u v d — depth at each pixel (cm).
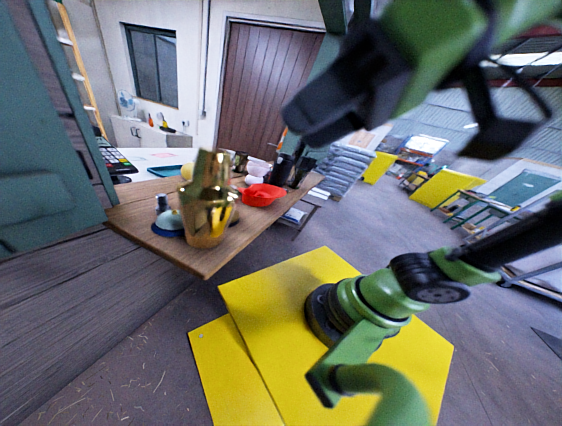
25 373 43.3
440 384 34.2
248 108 169.8
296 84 143.2
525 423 85.8
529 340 135.0
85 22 173.5
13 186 17.7
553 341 139.7
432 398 31.8
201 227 25.4
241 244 35.2
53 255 32.4
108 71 205.6
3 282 28.6
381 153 529.9
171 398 65.5
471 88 10.9
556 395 101.9
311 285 48.7
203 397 67.7
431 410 30.2
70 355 53.3
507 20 9.6
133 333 80.0
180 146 203.7
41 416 55.7
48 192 20.4
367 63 10.5
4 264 27.3
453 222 401.4
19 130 17.2
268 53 139.5
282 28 127.7
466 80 11.1
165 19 152.0
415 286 23.5
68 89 22.3
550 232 16.8
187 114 196.0
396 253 206.5
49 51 19.5
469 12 8.2
